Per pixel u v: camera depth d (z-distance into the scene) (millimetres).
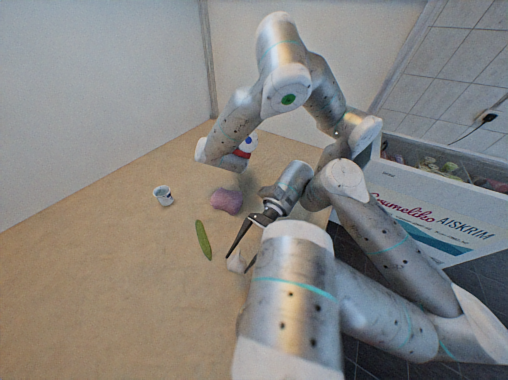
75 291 529
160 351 443
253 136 633
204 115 1352
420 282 333
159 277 565
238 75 1132
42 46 563
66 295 520
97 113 761
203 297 530
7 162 599
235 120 415
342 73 852
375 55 754
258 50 345
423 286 331
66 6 571
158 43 857
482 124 1154
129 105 859
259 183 900
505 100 1061
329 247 237
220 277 572
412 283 340
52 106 636
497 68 1014
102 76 724
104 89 747
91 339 454
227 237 676
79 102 695
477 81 1080
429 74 1163
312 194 481
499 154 1238
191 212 753
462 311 306
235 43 1014
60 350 437
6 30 498
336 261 249
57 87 628
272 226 265
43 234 655
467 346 291
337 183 386
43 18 543
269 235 256
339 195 402
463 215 1082
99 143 814
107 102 776
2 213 637
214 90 1289
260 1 833
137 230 682
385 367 1048
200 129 1290
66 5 571
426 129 1354
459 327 301
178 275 572
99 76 716
